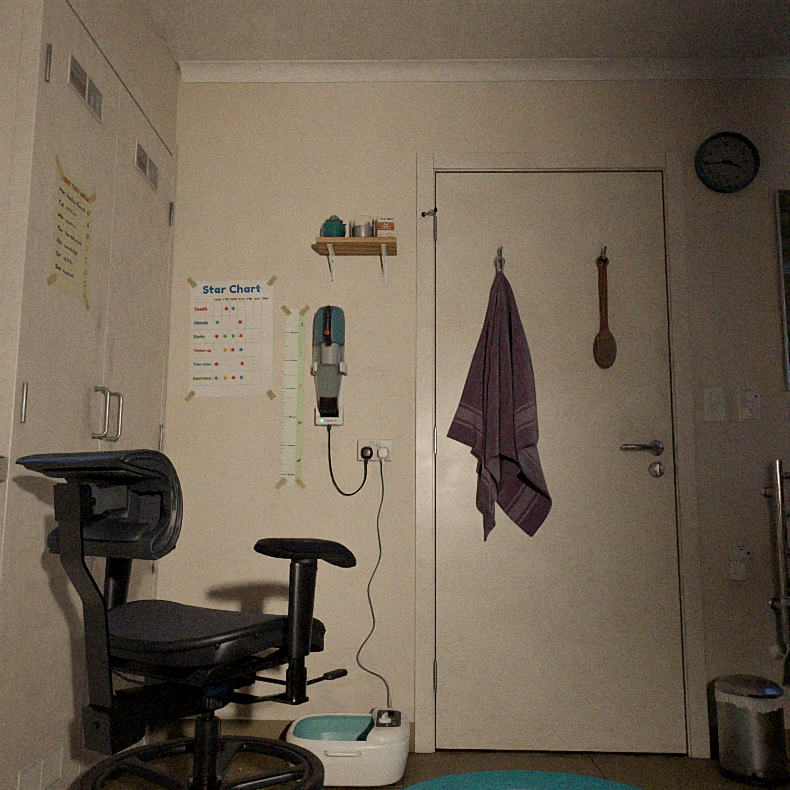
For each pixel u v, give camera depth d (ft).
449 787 7.068
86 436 6.586
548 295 8.795
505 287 8.718
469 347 8.736
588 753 8.148
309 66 9.121
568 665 8.236
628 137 9.016
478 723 8.179
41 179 5.764
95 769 5.106
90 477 4.495
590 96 9.097
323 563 8.434
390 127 9.108
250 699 4.723
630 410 8.592
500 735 8.157
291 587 4.616
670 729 8.122
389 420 8.631
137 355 7.815
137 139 7.756
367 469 8.563
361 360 8.733
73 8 6.292
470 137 9.065
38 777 5.748
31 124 5.630
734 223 8.842
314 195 9.016
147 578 8.153
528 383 8.239
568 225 8.902
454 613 8.339
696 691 8.118
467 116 9.102
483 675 8.244
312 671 8.281
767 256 8.779
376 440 8.522
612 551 8.387
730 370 8.611
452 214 8.956
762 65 9.009
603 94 9.096
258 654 8.320
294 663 4.562
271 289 8.869
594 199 8.937
